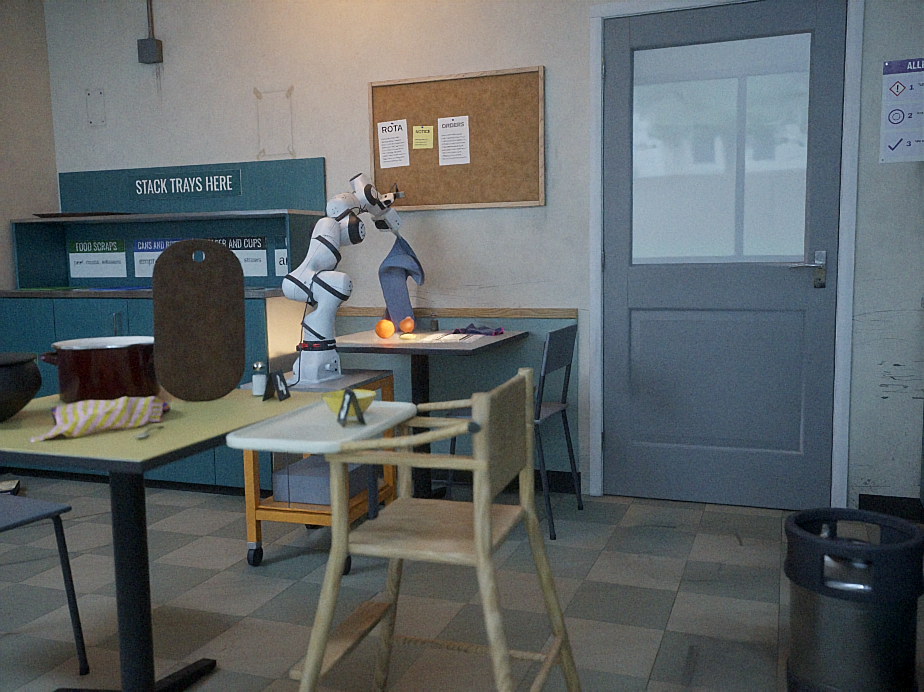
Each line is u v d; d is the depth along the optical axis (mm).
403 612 2683
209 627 2607
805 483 3603
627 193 3728
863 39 3351
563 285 3870
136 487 2023
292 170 4261
